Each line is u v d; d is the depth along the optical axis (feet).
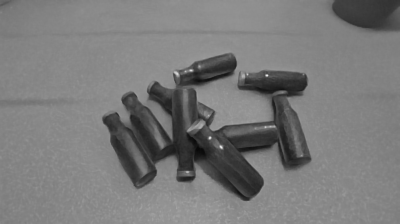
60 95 1.734
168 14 2.393
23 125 1.570
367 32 2.328
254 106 1.718
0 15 2.349
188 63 1.968
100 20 2.310
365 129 1.619
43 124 1.580
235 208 1.291
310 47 2.145
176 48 2.078
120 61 1.964
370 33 2.320
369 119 1.672
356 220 1.256
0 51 2.015
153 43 2.112
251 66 1.967
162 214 1.263
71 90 1.765
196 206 1.293
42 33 2.175
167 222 1.240
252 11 2.473
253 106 1.717
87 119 1.615
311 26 2.348
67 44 2.084
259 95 1.781
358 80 1.909
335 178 1.401
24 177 1.357
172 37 2.169
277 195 1.337
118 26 2.255
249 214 1.272
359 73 1.960
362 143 1.551
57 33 2.177
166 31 2.221
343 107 1.733
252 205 1.302
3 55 1.985
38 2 2.503
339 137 1.576
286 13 2.475
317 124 1.636
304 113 1.691
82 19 2.317
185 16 2.379
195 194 1.333
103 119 1.467
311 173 1.419
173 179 1.382
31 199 1.283
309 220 1.256
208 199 1.318
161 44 2.106
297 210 1.287
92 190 1.328
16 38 2.126
